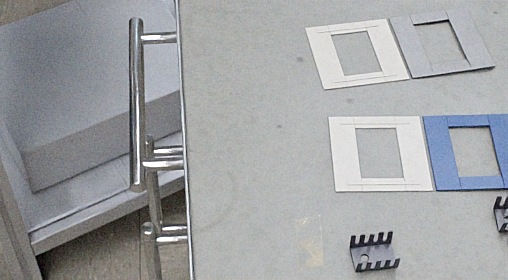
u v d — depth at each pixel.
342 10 0.545
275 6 0.546
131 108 0.656
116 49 1.423
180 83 0.507
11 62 1.399
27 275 1.380
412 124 0.487
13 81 1.374
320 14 0.542
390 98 0.500
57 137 1.306
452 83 0.508
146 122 1.387
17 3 1.850
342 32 0.531
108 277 1.444
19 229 1.276
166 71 1.395
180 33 0.531
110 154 1.395
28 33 1.441
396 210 0.451
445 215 0.450
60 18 1.465
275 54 0.520
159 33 0.706
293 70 0.512
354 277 0.426
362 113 0.492
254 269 0.428
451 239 0.441
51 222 1.344
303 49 0.523
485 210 0.453
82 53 1.415
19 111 1.336
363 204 0.453
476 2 0.552
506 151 0.474
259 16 0.540
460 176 0.466
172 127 1.431
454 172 0.466
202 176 0.462
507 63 0.519
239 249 0.435
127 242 1.487
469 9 0.548
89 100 1.353
